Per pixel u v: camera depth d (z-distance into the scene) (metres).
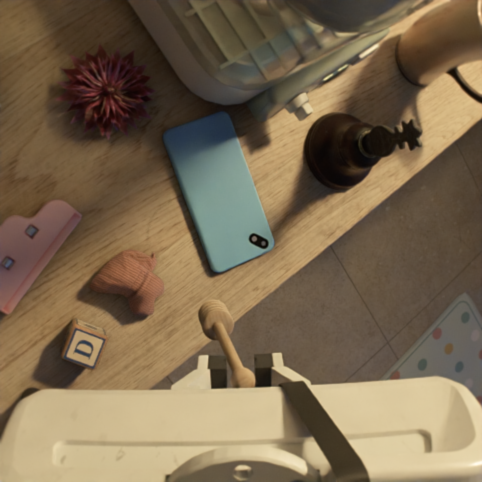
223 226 0.508
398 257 1.606
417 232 1.627
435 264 1.659
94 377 0.480
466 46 0.475
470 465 0.156
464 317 1.712
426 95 0.596
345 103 0.559
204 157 0.499
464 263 1.703
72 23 0.458
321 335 1.524
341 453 0.163
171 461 0.181
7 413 0.453
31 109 0.451
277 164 0.534
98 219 0.476
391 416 0.198
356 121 0.546
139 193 0.488
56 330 0.467
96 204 0.475
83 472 0.170
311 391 0.214
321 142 0.531
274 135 0.532
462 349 1.716
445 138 0.608
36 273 0.451
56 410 0.206
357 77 0.563
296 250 0.546
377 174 0.576
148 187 0.491
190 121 0.502
